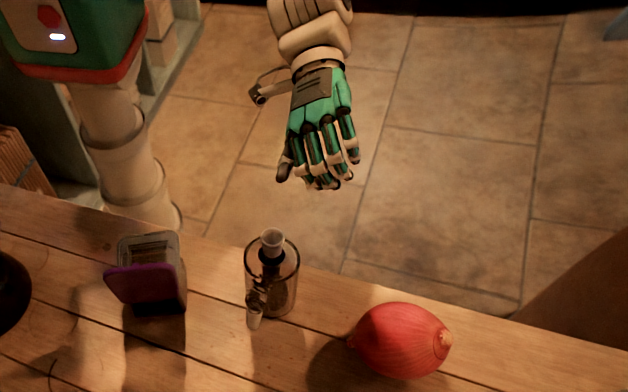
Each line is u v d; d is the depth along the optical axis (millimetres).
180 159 1853
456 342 473
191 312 542
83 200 1753
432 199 1551
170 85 2065
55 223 651
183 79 2100
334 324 504
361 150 1708
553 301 1040
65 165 1734
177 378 504
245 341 512
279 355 497
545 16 1878
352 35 2038
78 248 621
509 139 1619
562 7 1883
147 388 505
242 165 1777
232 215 1665
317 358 489
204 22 2289
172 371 509
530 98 1691
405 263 1452
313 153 383
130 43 643
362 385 468
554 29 1834
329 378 477
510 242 1429
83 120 776
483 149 1616
